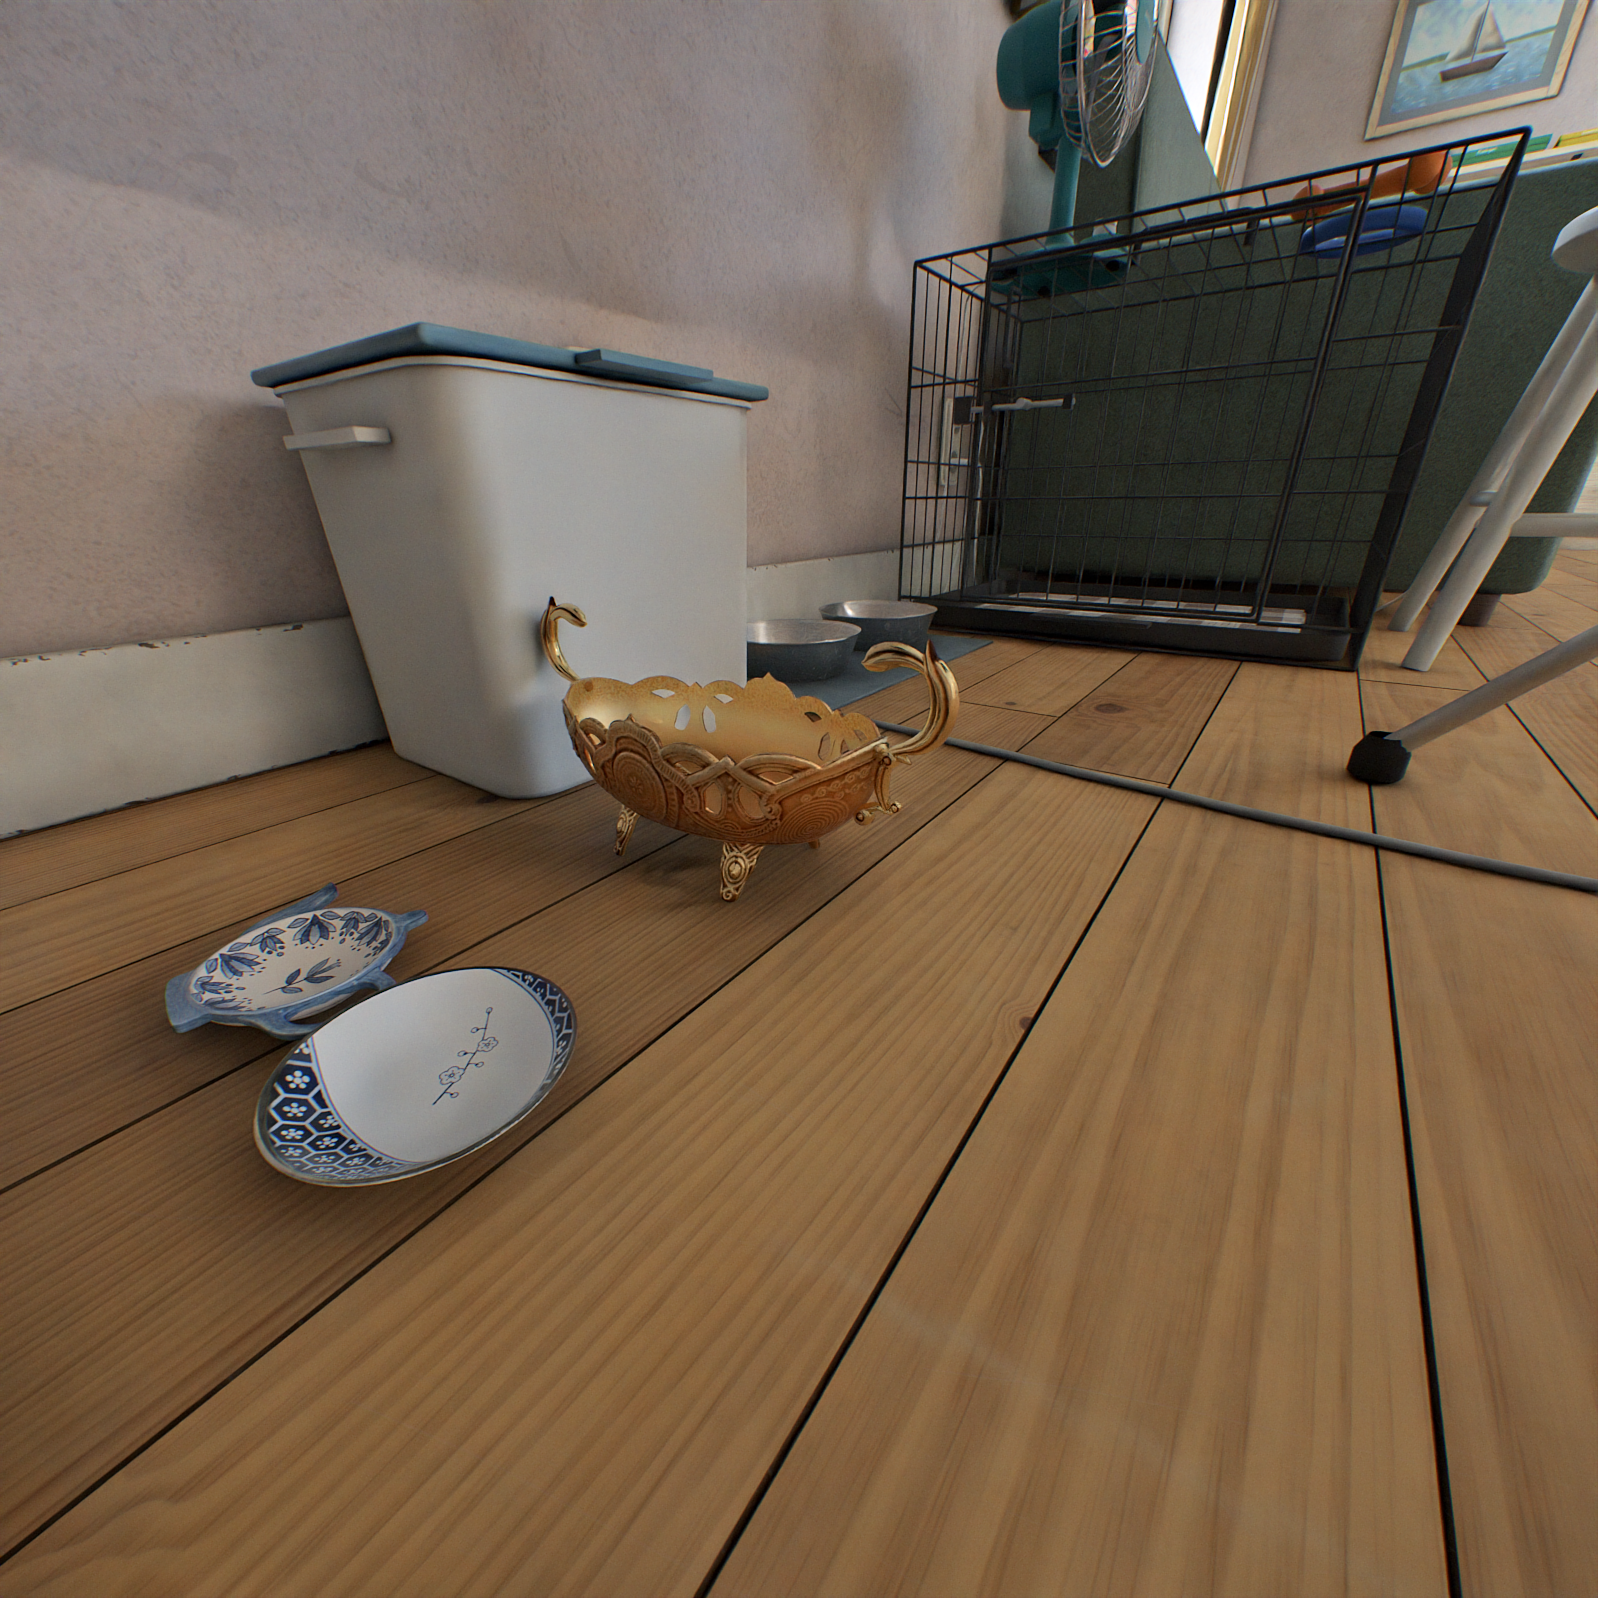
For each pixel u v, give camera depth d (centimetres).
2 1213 20.8
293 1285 18.8
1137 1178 21.5
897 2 96.8
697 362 83.0
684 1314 18.0
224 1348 17.4
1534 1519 14.3
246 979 29.7
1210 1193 21.0
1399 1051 26.4
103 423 44.9
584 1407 16.2
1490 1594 13.3
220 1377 16.9
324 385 42.9
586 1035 27.6
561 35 62.0
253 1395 16.5
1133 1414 16.0
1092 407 129.3
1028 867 39.7
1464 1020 27.8
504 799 49.6
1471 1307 18.0
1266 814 44.6
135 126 43.0
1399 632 106.1
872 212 103.0
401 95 53.6
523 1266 19.2
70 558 45.1
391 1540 14.1
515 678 45.3
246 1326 17.9
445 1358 17.2
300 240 50.7
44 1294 18.7
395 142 54.0
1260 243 108.9
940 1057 26.2
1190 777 52.2
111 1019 28.7
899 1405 16.2
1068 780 51.9
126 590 47.5
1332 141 284.5
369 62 51.5
